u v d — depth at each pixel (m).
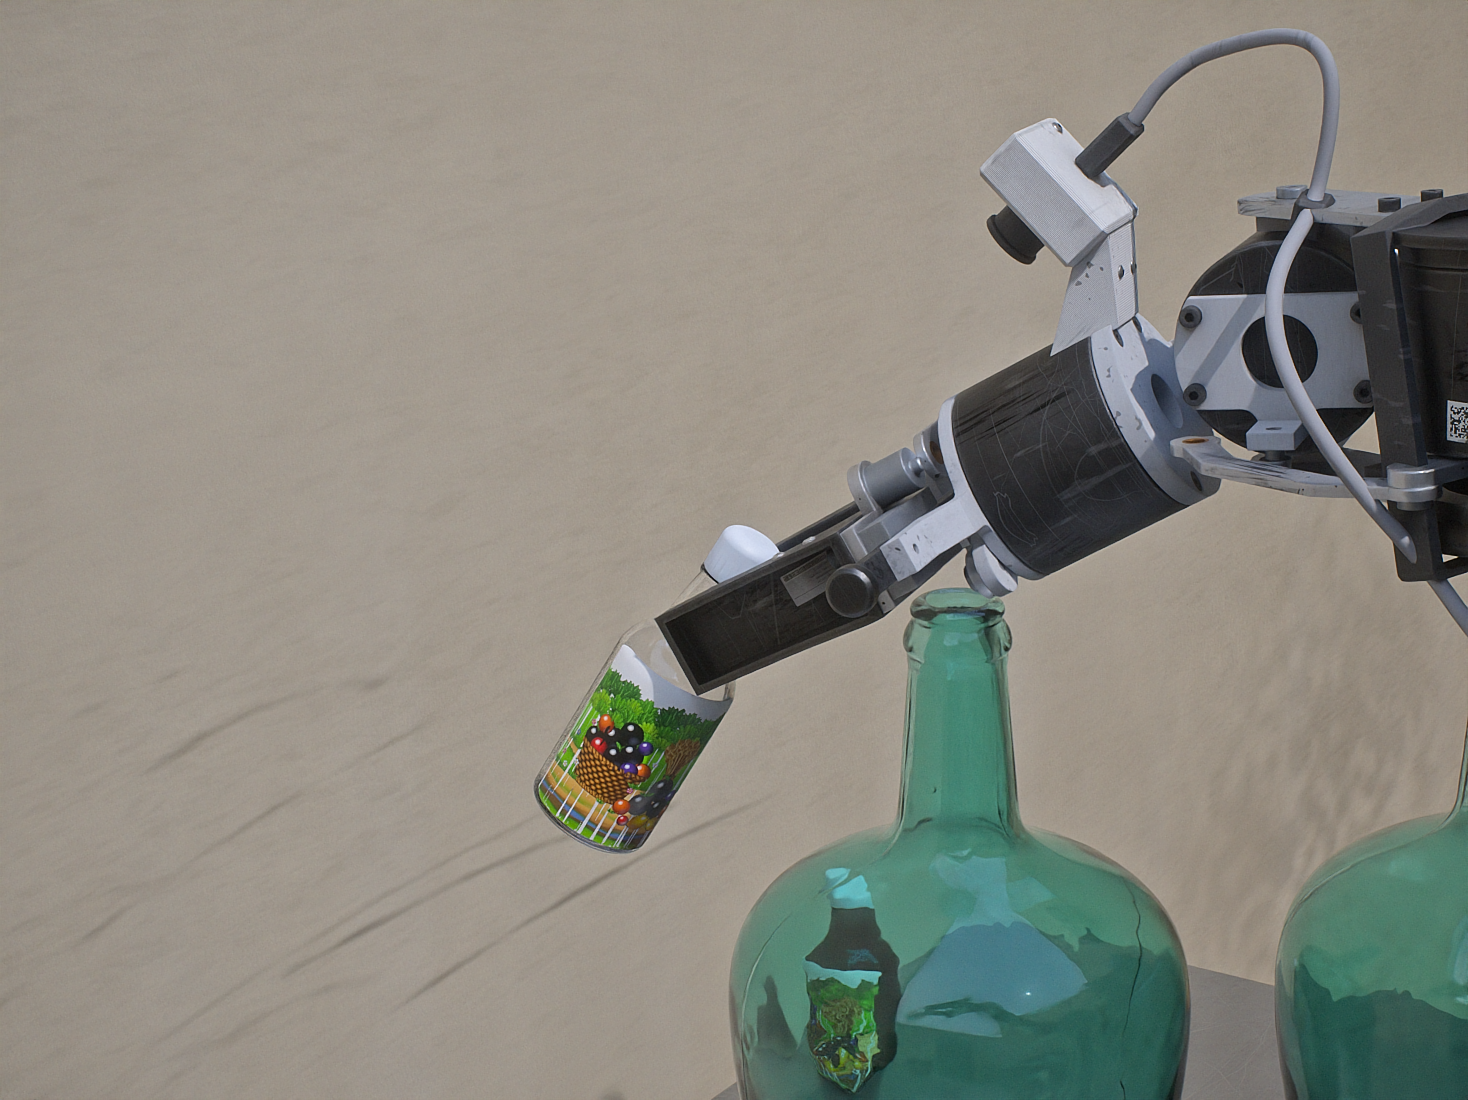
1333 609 1.952
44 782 1.010
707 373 1.307
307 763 1.122
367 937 1.167
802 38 1.331
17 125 0.958
